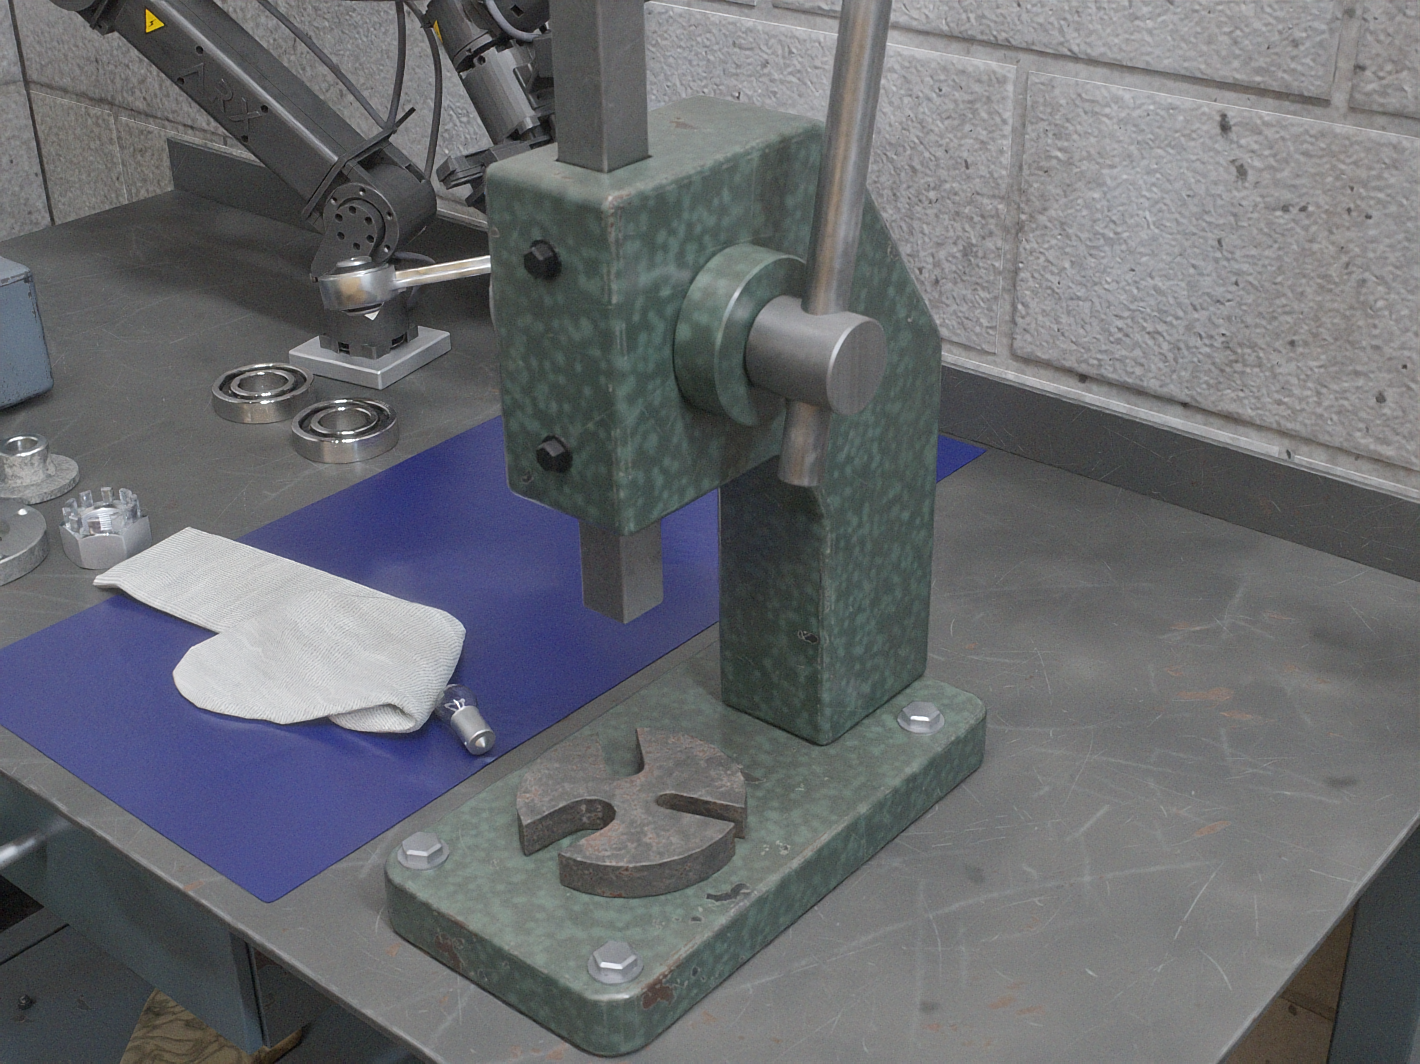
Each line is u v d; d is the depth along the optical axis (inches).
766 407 28.93
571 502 29.12
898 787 34.60
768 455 30.95
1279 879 33.98
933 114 47.59
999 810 35.93
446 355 56.00
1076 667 40.32
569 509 29.22
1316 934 32.66
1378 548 43.61
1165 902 33.47
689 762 33.93
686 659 38.43
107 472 49.45
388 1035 31.14
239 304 59.96
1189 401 45.91
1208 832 35.22
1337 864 34.33
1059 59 44.82
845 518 33.40
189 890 34.24
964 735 36.07
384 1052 67.30
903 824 35.19
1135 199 44.79
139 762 37.75
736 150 28.03
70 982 70.82
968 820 35.67
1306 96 41.21
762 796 34.20
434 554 45.15
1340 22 39.99
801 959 32.32
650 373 27.88
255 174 66.84
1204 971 31.88
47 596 43.76
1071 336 47.42
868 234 31.26
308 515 47.04
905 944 32.61
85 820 36.14
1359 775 36.72
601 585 30.72
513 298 28.18
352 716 38.55
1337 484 43.67
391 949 32.72
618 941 30.39
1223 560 44.31
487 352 56.15
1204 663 40.37
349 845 35.26
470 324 58.13
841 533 33.45
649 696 37.17
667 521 46.43
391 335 54.48
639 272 26.99
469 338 57.14
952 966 32.10
